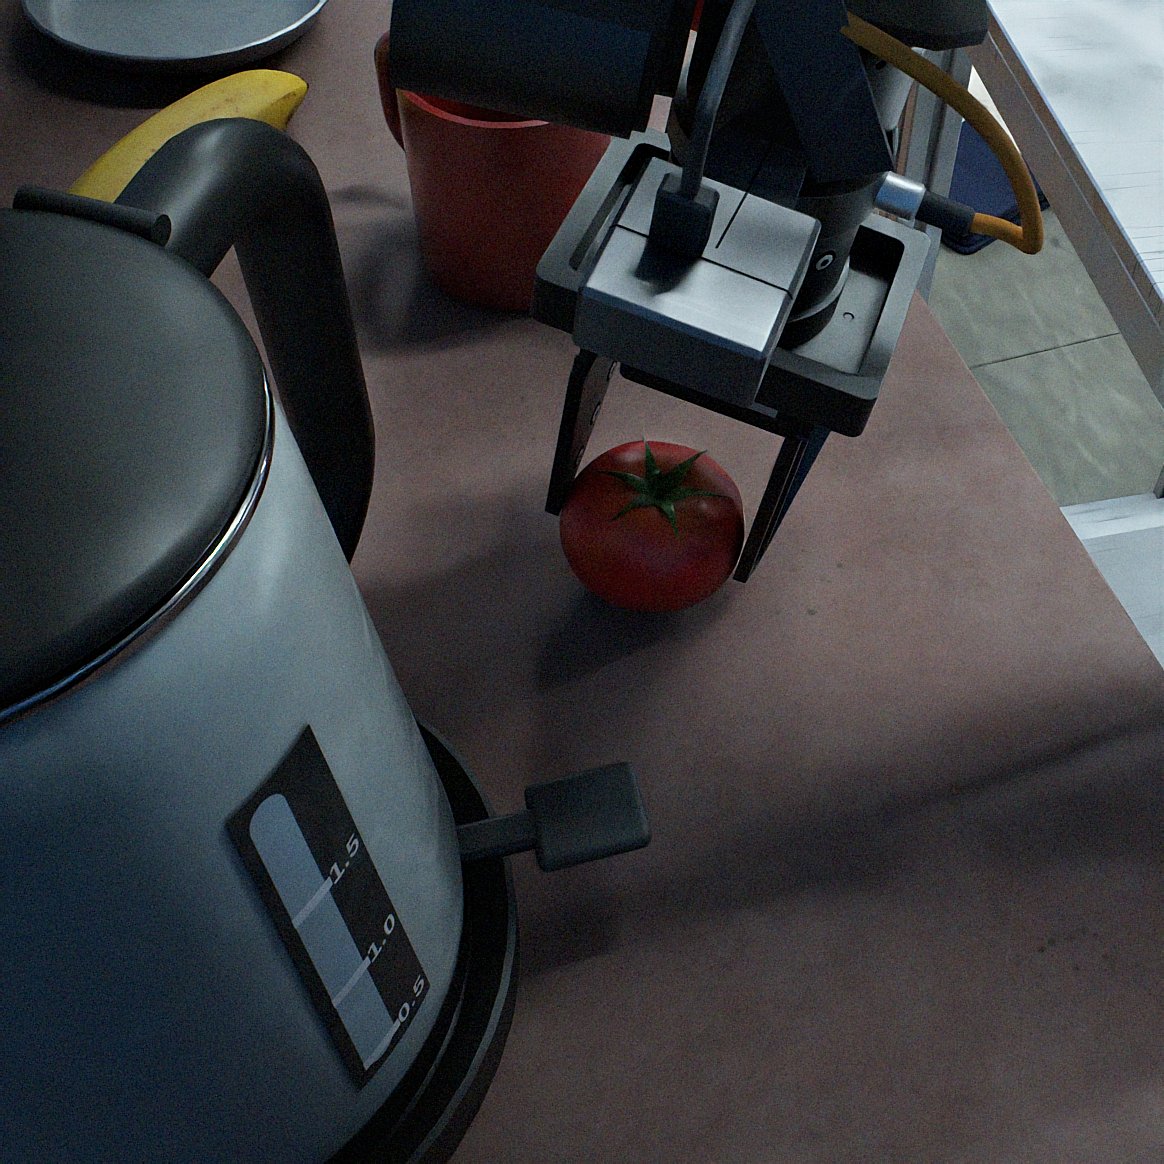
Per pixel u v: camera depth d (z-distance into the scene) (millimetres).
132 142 566
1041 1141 397
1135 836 467
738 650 493
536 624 488
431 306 582
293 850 281
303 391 393
